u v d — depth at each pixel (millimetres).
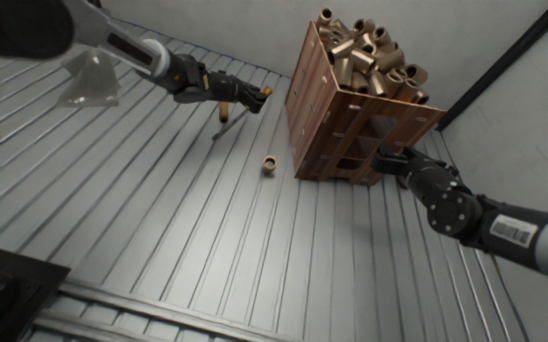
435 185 312
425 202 319
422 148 843
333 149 532
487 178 690
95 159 512
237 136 668
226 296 421
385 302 470
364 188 652
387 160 391
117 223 442
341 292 462
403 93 459
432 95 875
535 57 660
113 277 389
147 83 705
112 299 354
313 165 575
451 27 709
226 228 486
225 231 482
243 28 828
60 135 528
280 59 883
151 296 385
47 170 472
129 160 530
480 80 788
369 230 570
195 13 827
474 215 258
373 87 441
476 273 566
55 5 186
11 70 610
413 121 478
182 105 683
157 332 359
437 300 508
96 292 358
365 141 620
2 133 498
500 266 590
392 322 450
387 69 491
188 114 666
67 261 387
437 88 852
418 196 353
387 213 619
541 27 643
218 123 672
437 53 767
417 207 658
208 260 451
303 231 525
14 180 445
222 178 560
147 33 878
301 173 598
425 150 854
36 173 463
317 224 544
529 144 609
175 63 355
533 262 207
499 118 712
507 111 694
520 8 651
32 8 176
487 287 556
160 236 446
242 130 696
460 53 755
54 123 543
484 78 772
